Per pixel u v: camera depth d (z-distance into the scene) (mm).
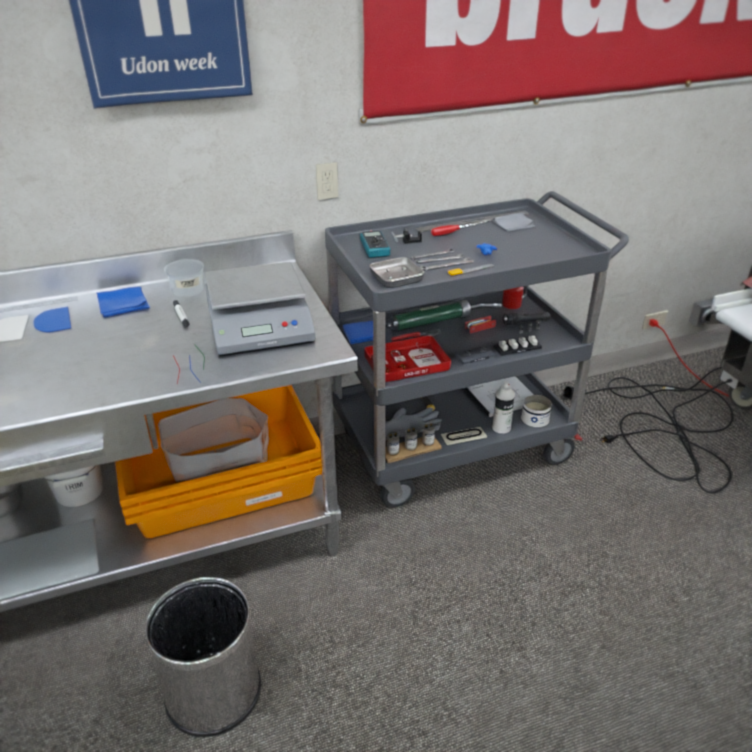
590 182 2639
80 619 2130
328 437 2036
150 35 1884
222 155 2135
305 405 2726
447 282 2026
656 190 2764
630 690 1927
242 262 2296
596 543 2356
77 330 1989
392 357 2328
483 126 2375
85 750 1809
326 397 1959
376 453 2293
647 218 2821
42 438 1688
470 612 2134
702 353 3312
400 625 2099
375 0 2043
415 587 2212
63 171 2011
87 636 2081
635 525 2422
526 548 2339
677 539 2369
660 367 3219
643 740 1817
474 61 2236
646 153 2657
